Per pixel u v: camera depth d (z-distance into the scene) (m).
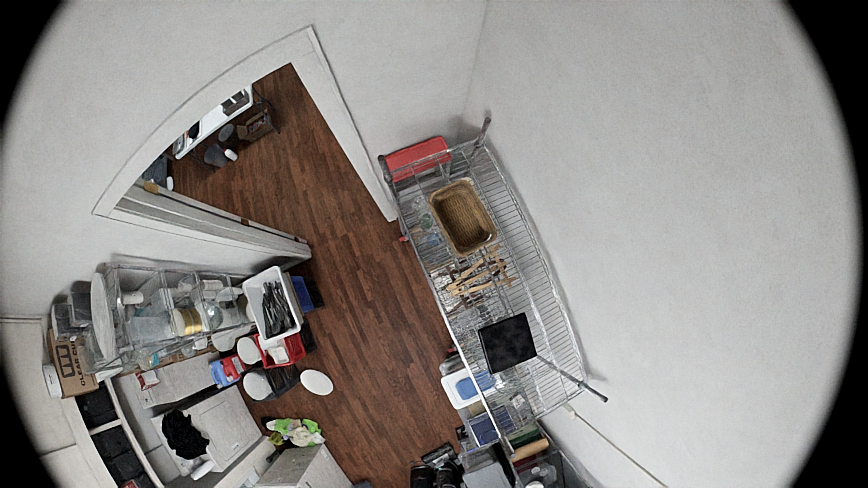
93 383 0.479
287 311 1.849
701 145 0.231
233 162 2.648
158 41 0.216
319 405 2.282
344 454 2.198
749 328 0.185
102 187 0.368
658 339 0.464
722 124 0.173
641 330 0.531
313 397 2.293
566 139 0.586
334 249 2.501
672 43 0.183
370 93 0.792
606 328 0.708
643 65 0.264
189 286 1.200
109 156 0.325
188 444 1.205
